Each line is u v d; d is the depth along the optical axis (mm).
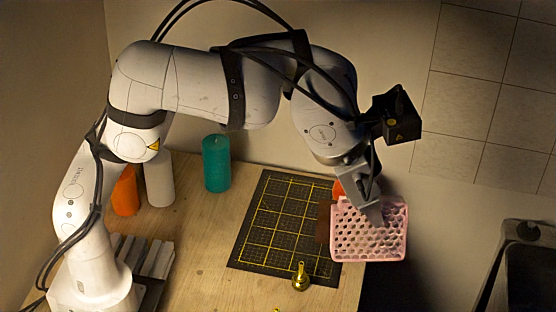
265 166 1463
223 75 726
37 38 1077
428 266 1604
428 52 1222
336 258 936
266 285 1203
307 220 1333
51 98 1173
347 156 780
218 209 1353
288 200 1377
